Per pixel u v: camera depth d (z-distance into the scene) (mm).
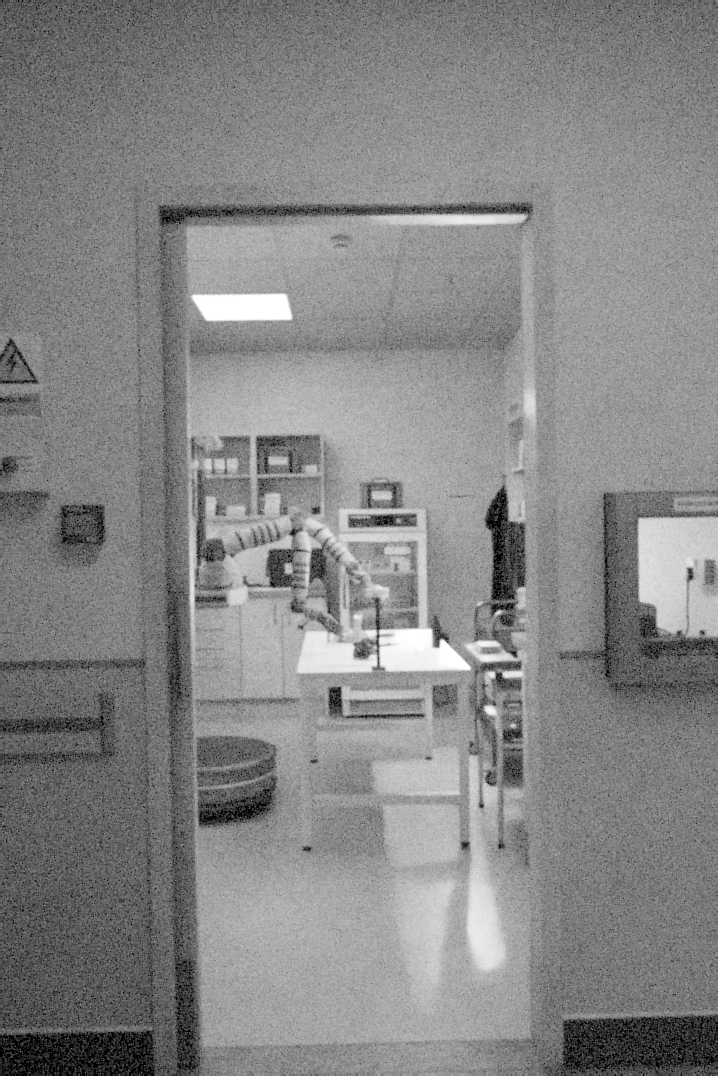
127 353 1985
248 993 2377
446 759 4764
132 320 1985
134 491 1990
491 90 1994
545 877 2009
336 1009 2291
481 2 1991
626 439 2010
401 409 6396
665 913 2026
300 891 3048
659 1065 2024
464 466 6410
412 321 5538
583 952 2023
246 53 1982
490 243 4039
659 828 2023
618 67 1999
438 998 2337
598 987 2025
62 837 1996
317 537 4188
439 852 3396
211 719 5878
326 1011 2282
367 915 2850
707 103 2004
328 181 1989
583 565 2012
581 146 2000
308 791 3427
